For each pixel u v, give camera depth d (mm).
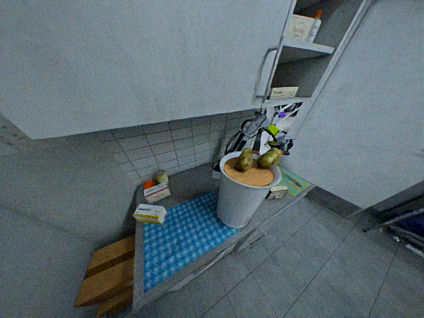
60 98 205
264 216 548
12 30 152
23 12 148
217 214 545
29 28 156
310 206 1518
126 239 816
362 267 1000
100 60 201
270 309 830
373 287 901
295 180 746
